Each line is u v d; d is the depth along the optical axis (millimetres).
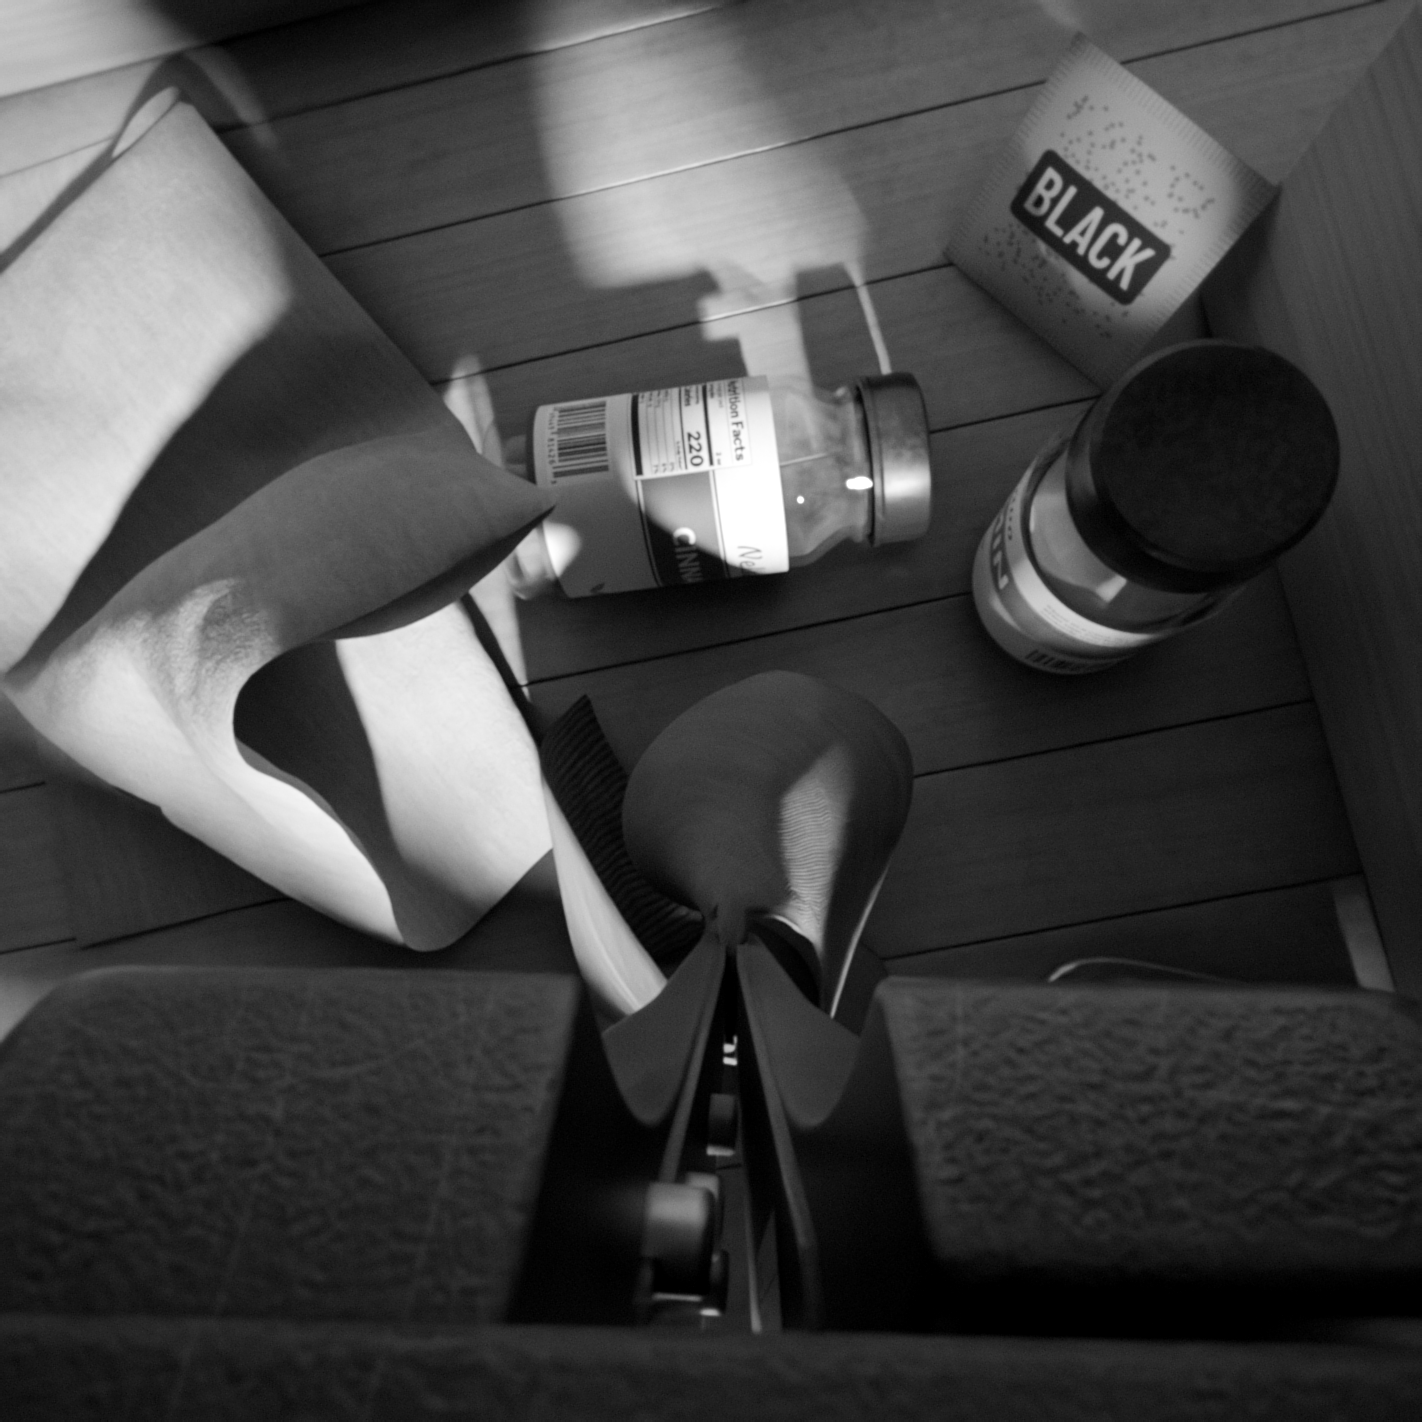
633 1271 55
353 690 261
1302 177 210
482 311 280
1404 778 222
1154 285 241
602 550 232
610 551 233
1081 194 238
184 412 265
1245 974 249
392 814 267
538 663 271
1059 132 235
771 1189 78
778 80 278
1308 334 220
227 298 262
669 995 110
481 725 253
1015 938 254
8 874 280
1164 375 162
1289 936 249
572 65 284
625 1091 78
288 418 270
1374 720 228
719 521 228
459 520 183
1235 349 162
